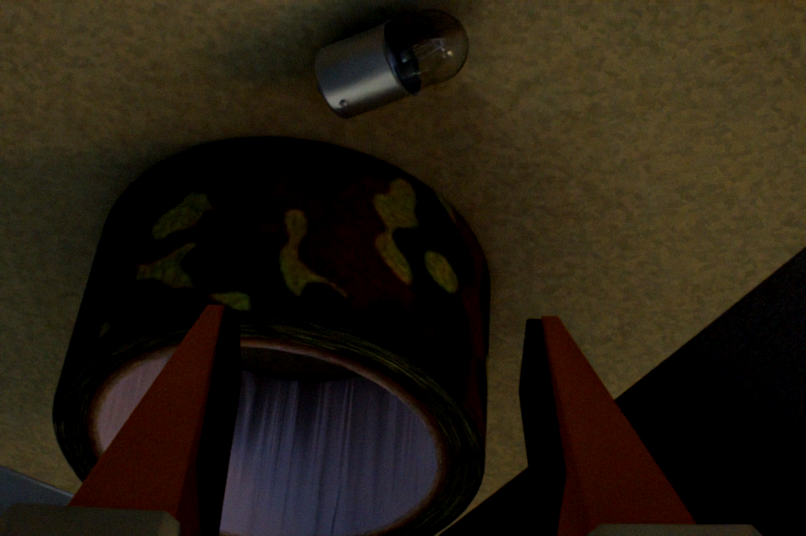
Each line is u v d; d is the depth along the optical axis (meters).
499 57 0.275
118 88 0.287
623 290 0.324
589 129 0.287
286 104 0.288
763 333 1.647
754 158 0.290
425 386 0.273
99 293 0.284
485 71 0.278
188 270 0.269
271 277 0.266
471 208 0.307
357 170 0.291
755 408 1.760
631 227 0.308
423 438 0.318
